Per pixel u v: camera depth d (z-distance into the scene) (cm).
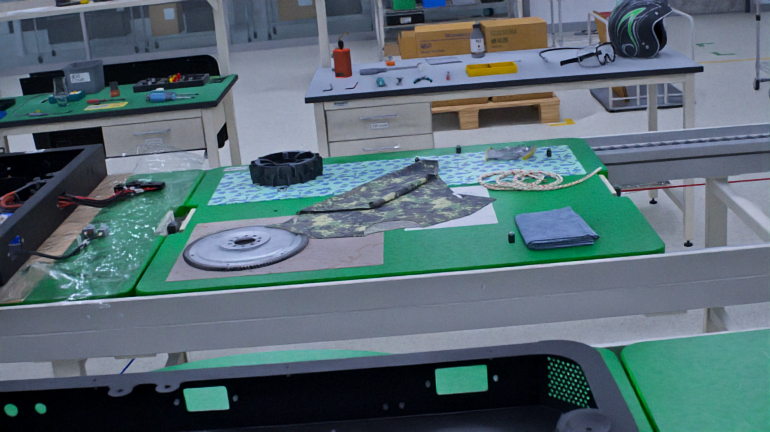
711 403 139.3
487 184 249.1
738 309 352.3
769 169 284.6
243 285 199.2
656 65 395.9
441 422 133.1
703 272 197.8
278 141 658.4
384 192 249.6
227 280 202.2
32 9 419.1
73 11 407.9
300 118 720.8
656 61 404.3
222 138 472.3
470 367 157.2
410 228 223.7
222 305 198.5
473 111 641.3
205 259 212.2
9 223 217.9
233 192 262.6
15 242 233.4
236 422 135.3
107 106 399.0
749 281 198.6
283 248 214.1
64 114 392.7
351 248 214.2
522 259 199.9
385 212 235.3
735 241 416.6
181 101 394.9
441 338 352.4
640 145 287.1
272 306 198.7
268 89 843.0
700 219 446.5
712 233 293.7
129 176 287.9
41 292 203.8
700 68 389.0
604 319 355.3
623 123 628.6
